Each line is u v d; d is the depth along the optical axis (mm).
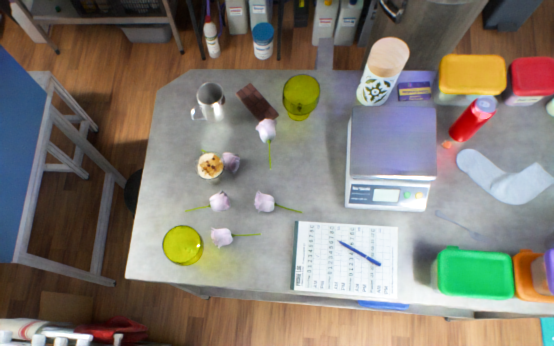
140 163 1968
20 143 1089
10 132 1046
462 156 853
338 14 1875
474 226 816
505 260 727
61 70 2169
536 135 849
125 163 1978
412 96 892
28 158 1126
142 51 2138
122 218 1904
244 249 860
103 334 1209
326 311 1686
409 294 797
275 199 880
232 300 1744
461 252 737
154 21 1881
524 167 834
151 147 950
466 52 1915
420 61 1493
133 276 874
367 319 1658
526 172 828
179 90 981
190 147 938
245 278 844
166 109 972
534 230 800
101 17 1893
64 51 2200
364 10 2024
